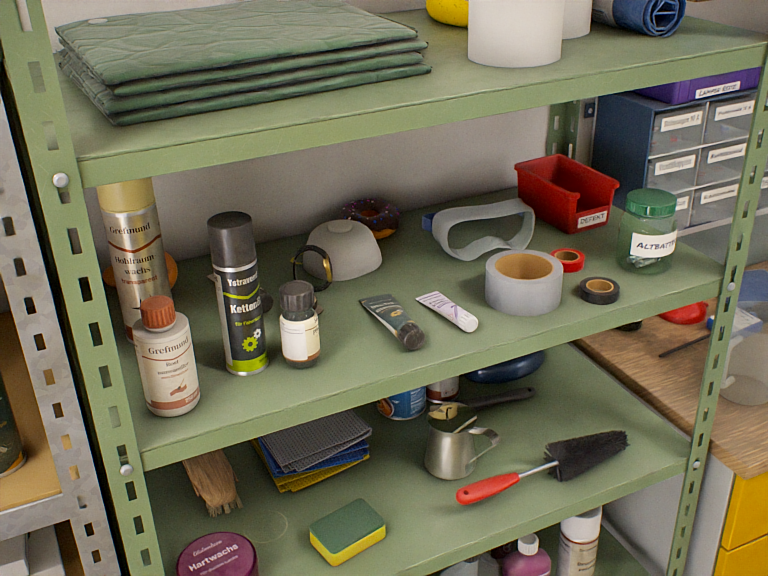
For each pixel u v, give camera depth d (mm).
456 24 1154
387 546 1209
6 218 1159
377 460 1372
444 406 1337
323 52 901
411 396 1443
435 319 1119
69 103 887
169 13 1031
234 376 1016
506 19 944
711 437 1386
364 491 1309
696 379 1528
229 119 825
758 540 1457
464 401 1466
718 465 1394
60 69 1014
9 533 874
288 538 1228
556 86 931
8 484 889
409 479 1330
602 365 1614
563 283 1196
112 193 981
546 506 1270
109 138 784
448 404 1342
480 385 1546
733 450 1356
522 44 954
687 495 1397
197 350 1069
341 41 892
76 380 1314
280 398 974
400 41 935
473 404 1466
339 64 905
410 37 930
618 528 1709
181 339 910
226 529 1247
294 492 1312
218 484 1269
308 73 887
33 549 1180
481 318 1118
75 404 839
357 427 1359
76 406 840
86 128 812
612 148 1499
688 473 1370
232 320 981
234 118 828
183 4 1143
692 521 1439
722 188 1537
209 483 1272
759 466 1334
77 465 870
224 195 1288
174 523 1260
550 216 1359
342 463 1327
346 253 1212
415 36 933
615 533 1723
